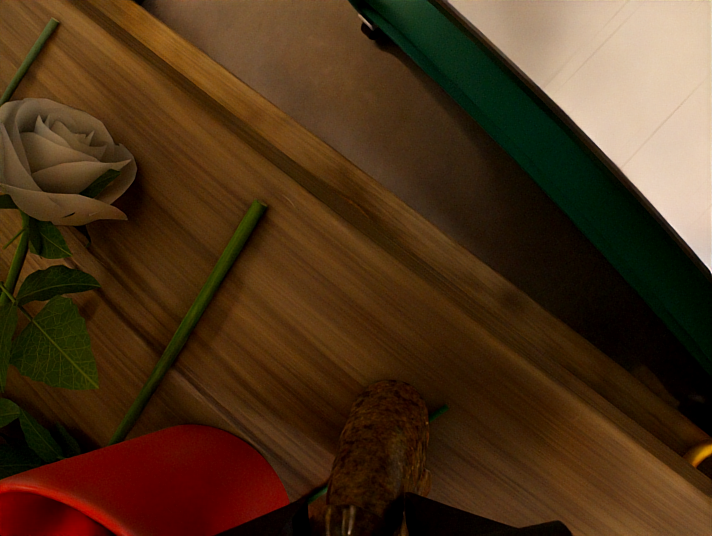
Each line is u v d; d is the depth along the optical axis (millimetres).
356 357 210
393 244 230
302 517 148
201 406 228
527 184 1028
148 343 235
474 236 1053
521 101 824
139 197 238
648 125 248
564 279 1005
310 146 967
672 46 245
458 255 895
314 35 1148
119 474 154
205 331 228
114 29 266
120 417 240
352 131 1122
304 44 1153
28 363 169
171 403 232
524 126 823
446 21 857
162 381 233
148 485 154
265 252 221
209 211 228
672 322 766
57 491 135
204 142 229
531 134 820
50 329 179
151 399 235
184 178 231
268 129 989
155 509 143
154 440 193
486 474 195
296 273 217
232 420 224
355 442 167
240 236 217
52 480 141
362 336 210
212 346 227
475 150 1056
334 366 212
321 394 214
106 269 242
